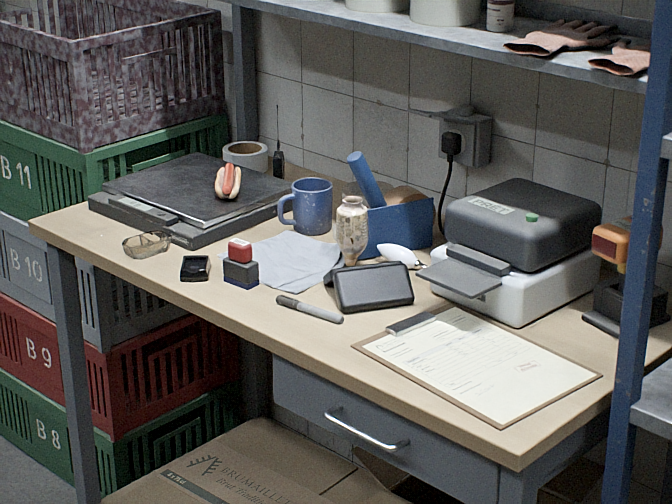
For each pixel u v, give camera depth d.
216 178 2.378
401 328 1.854
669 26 1.406
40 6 2.919
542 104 2.090
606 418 1.757
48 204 2.793
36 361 2.884
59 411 2.865
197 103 2.625
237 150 2.589
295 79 2.526
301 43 2.479
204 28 2.577
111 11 2.862
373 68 2.354
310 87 2.501
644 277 1.542
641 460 2.179
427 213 2.147
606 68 1.656
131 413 2.748
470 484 1.679
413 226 2.144
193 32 2.558
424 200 2.133
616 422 1.650
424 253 2.153
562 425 1.622
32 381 2.936
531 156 2.142
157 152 2.906
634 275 1.552
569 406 1.664
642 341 1.593
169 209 2.229
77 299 2.396
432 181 2.335
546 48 1.720
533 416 1.640
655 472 2.165
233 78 2.672
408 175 2.377
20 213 2.711
